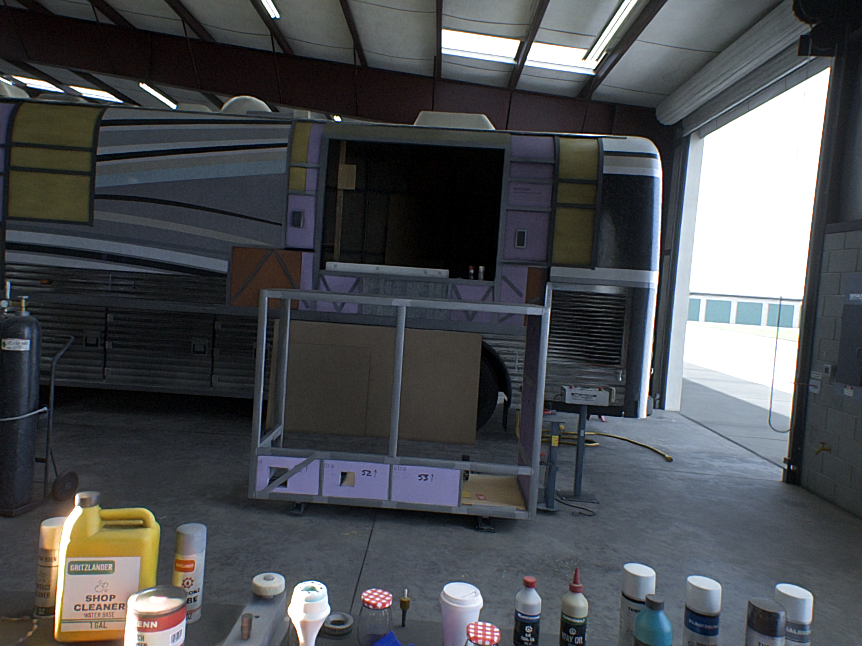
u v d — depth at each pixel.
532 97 10.838
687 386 13.501
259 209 7.239
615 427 8.679
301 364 7.209
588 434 8.112
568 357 7.191
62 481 4.677
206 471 5.577
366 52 10.720
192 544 1.472
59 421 7.022
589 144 7.227
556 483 5.927
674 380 10.336
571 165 7.142
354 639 1.457
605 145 7.190
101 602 1.389
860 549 4.950
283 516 4.656
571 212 7.128
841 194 6.491
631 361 7.150
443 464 4.562
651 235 7.097
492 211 9.589
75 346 7.402
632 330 7.133
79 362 7.407
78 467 5.504
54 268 7.373
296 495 4.617
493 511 4.564
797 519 5.505
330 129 7.311
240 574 3.743
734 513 5.509
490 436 7.594
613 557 4.368
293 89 10.995
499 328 7.192
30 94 19.053
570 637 1.440
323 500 4.610
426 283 7.260
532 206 7.144
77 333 7.392
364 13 9.135
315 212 7.240
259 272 7.281
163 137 7.294
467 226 9.627
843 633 3.650
